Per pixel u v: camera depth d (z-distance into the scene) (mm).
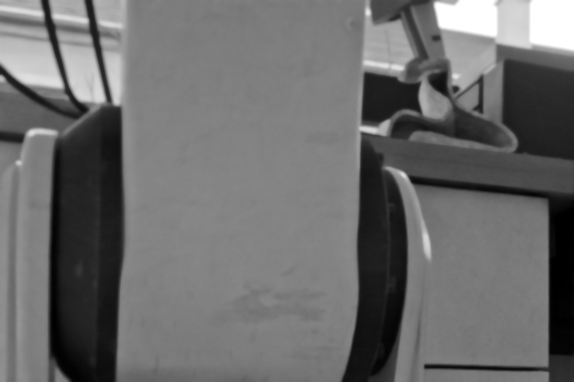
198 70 380
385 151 745
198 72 380
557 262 886
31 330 382
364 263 406
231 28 381
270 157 392
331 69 398
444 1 2977
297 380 425
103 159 374
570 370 1479
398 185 445
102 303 372
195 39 377
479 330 782
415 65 922
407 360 443
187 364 400
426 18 927
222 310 389
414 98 1333
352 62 401
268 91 391
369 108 1308
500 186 788
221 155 385
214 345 397
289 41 390
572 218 860
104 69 475
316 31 393
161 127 377
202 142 382
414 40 939
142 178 373
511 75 912
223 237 383
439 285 771
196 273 381
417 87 1335
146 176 374
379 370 464
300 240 395
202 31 378
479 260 785
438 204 773
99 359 387
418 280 432
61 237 375
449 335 772
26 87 381
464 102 993
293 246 394
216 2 377
